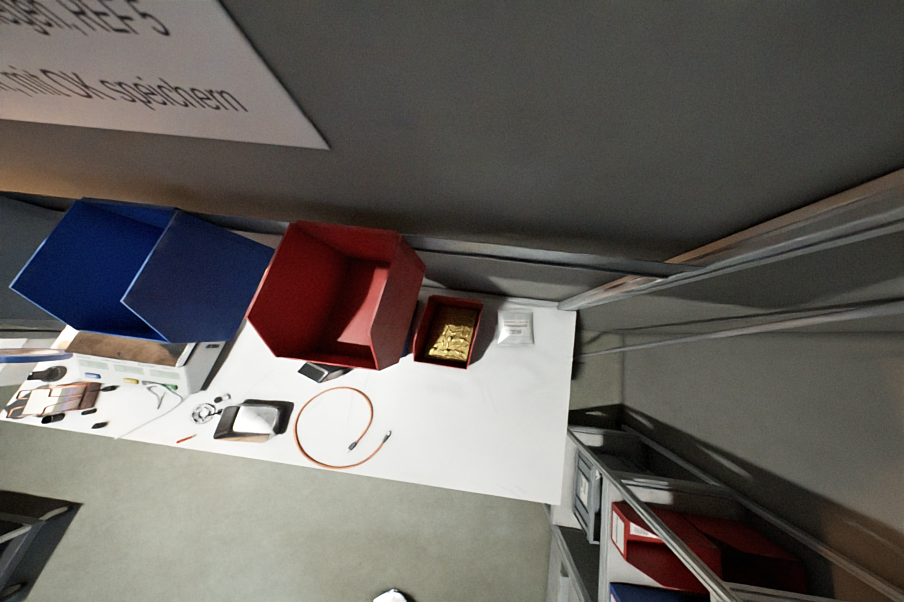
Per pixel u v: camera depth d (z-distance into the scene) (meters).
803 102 0.107
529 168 0.169
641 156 0.147
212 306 0.304
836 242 0.164
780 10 0.081
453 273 0.496
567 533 1.099
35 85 0.147
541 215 0.229
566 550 0.917
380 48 0.106
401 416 0.547
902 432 0.492
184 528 1.190
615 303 0.594
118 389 0.567
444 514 1.204
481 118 0.135
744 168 0.146
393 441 0.531
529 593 1.109
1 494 1.236
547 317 0.619
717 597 0.410
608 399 1.370
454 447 0.527
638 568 0.607
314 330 0.318
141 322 0.327
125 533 1.184
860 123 0.113
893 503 0.485
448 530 1.184
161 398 0.561
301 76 0.123
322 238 0.283
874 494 0.509
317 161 0.190
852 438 0.552
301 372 0.502
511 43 0.099
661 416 1.081
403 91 0.125
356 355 0.329
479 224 0.263
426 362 0.525
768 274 0.300
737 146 0.132
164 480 1.253
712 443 0.846
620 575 0.667
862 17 0.080
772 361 0.727
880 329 0.518
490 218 0.247
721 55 0.094
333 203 0.257
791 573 0.592
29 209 0.297
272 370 0.580
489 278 0.500
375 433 0.537
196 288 0.283
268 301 0.240
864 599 0.495
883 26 0.081
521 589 1.114
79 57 0.125
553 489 0.503
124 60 0.124
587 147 0.145
